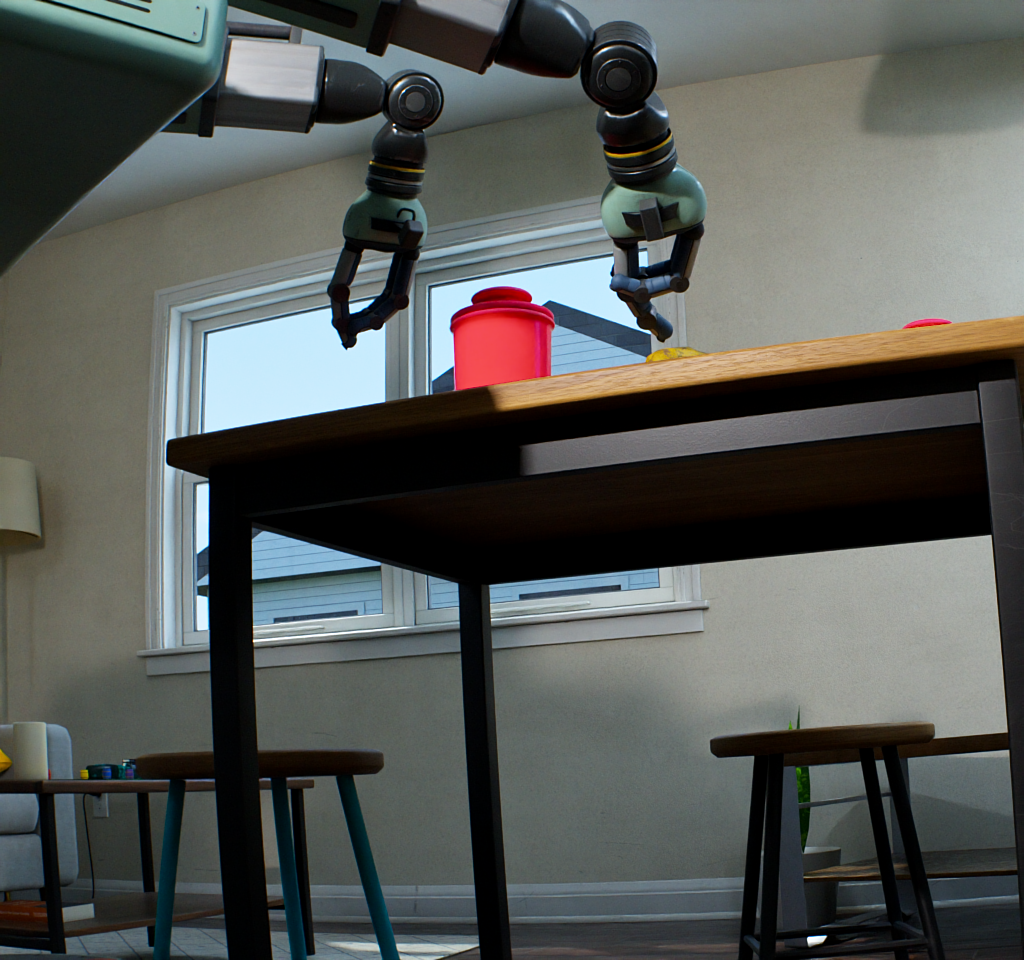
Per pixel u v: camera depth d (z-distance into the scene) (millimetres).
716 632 3809
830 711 3716
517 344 1241
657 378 1159
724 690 3784
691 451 1187
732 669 3787
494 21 986
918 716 3665
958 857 3186
